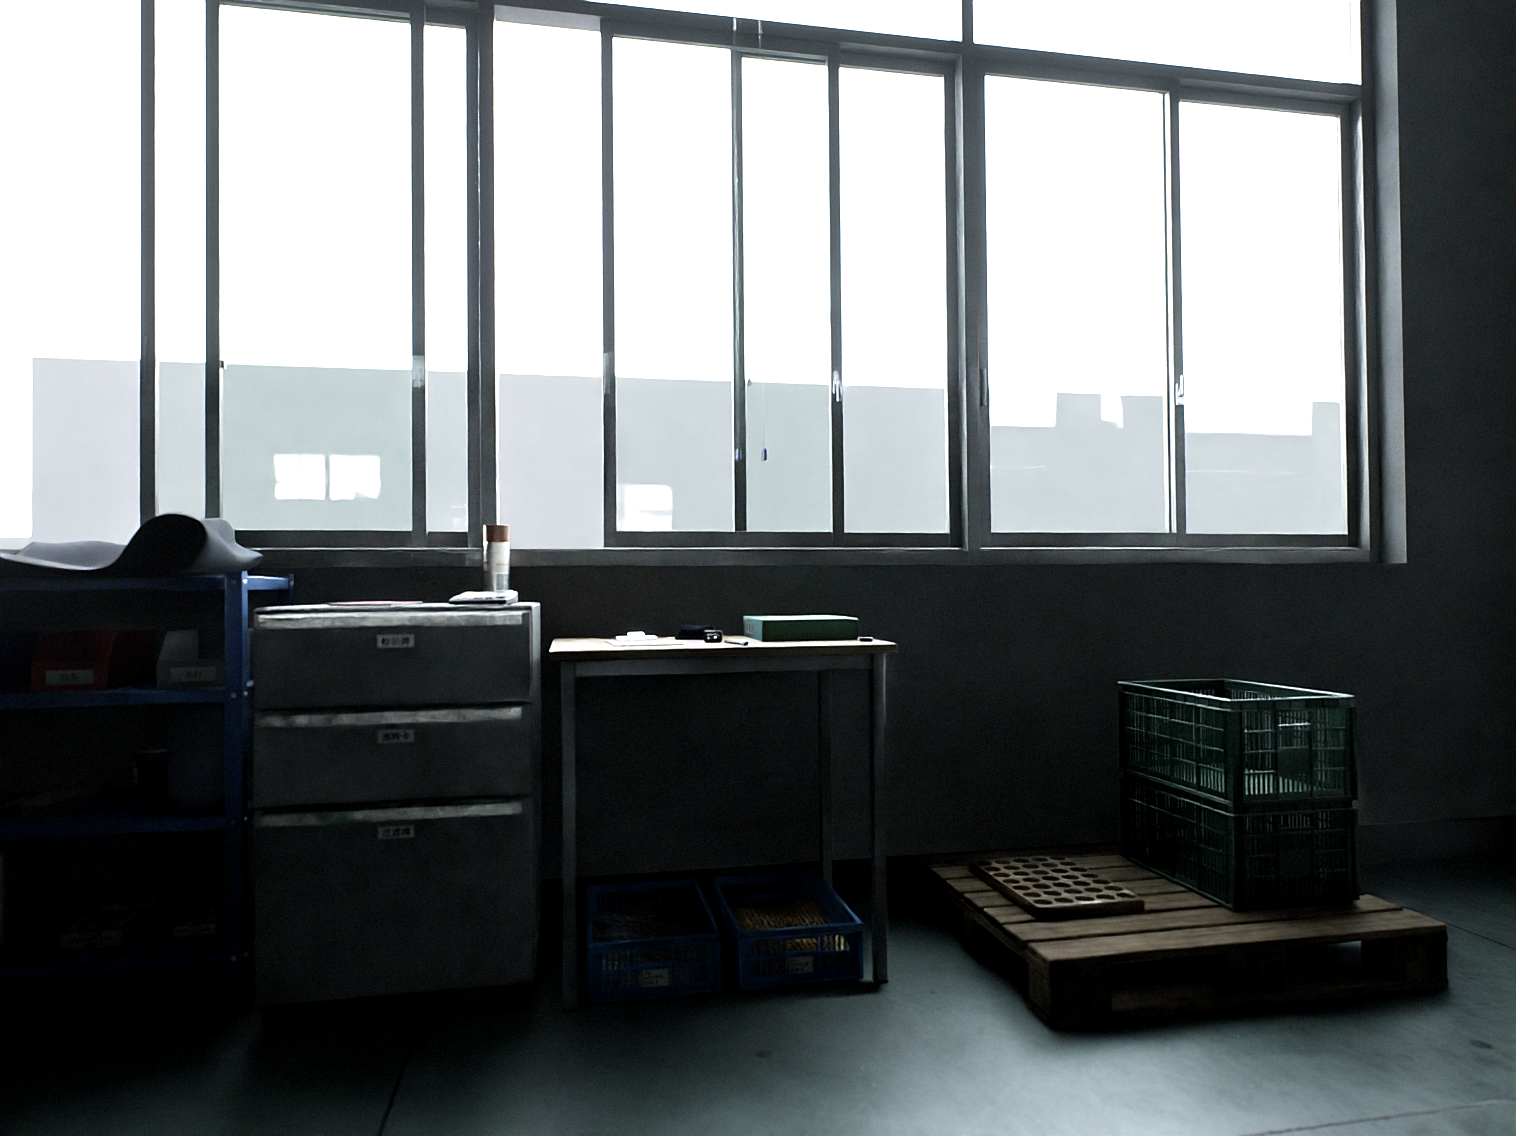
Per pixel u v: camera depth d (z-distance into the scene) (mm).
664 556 2817
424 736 2035
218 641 2374
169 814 2117
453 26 2778
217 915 2247
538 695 2419
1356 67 3332
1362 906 2313
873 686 2241
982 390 3016
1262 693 2644
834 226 2946
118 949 2118
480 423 2720
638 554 2802
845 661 2234
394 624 1995
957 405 3056
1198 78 3189
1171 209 3174
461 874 2045
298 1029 2015
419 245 2707
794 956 2214
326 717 1966
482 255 2728
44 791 2380
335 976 1993
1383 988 2156
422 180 2711
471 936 2047
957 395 3056
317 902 1989
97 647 2321
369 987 2006
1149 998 2089
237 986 2098
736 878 2619
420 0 2724
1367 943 2239
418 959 2026
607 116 2816
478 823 2054
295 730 1986
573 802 2103
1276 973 2103
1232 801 2270
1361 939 2147
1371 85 3320
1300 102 3321
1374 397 3302
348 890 2001
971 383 3013
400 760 2025
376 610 2037
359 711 2000
